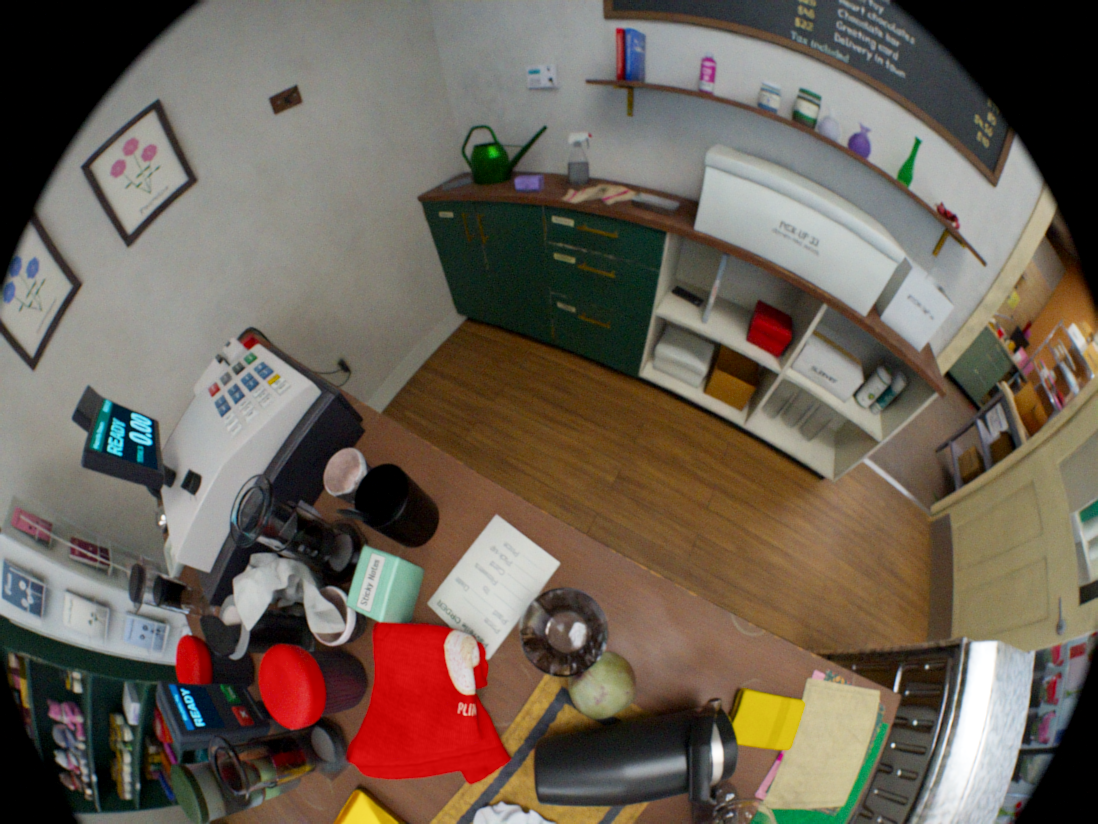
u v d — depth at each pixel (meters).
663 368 1.510
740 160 0.539
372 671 0.353
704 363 1.373
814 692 0.282
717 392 1.415
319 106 0.485
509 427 1.596
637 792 0.207
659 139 0.779
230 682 0.281
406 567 0.358
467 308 1.797
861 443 1.040
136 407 0.469
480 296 1.647
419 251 1.386
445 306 1.778
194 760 0.692
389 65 0.534
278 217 0.682
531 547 0.401
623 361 1.514
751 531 1.279
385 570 0.334
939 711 0.221
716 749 0.215
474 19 0.442
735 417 1.405
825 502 1.287
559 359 1.762
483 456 1.539
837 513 1.253
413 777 0.287
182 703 0.149
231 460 0.315
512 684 0.344
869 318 0.623
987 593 0.468
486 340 1.880
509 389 1.697
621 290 1.174
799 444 1.318
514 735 0.313
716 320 1.161
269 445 0.371
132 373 0.416
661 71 0.516
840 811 0.176
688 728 0.242
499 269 1.405
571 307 1.399
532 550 0.400
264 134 0.405
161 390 0.555
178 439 0.348
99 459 0.126
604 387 1.657
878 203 0.443
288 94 0.346
